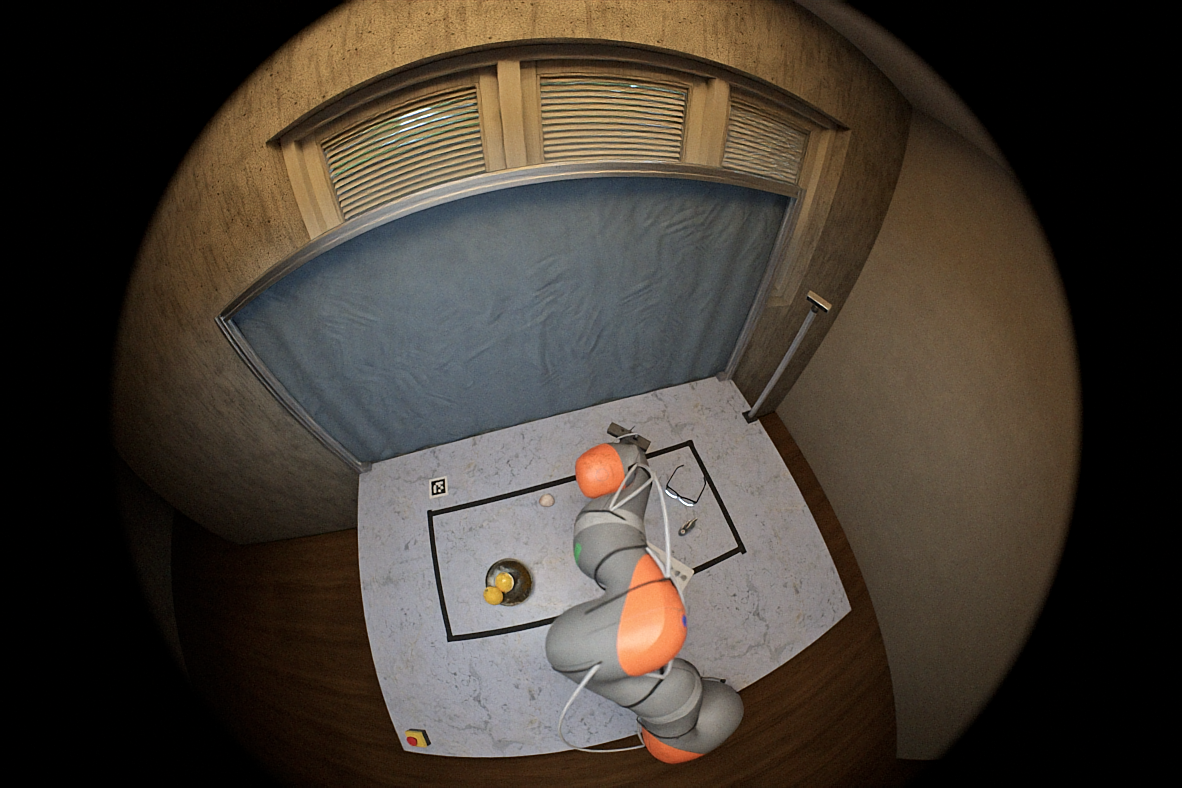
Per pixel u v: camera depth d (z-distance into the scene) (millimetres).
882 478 1319
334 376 771
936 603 736
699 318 1108
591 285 859
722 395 1395
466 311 793
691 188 657
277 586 1278
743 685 693
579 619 367
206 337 364
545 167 501
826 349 1614
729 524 1049
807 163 708
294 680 833
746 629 818
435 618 836
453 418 1141
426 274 658
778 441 2129
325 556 1533
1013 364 325
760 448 1231
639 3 177
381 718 918
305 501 1256
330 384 783
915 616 882
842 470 1669
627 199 657
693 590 918
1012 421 366
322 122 237
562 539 1030
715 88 450
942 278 643
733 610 865
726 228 792
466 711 640
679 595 409
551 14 197
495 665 761
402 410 1012
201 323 320
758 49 268
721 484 1143
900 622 1002
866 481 1456
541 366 1063
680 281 935
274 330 529
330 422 905
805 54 228
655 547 939
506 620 858
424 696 648
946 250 548
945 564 750
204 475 674
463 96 403
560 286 835
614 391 1341
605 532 485
